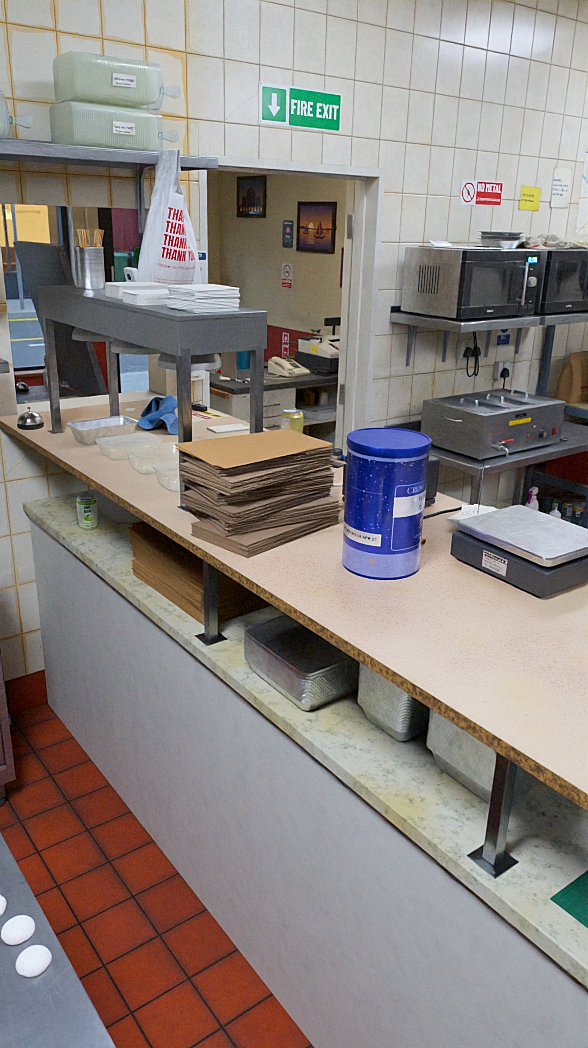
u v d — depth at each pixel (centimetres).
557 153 397.4
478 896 128.2
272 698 170.0
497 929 126.1
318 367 501.2
